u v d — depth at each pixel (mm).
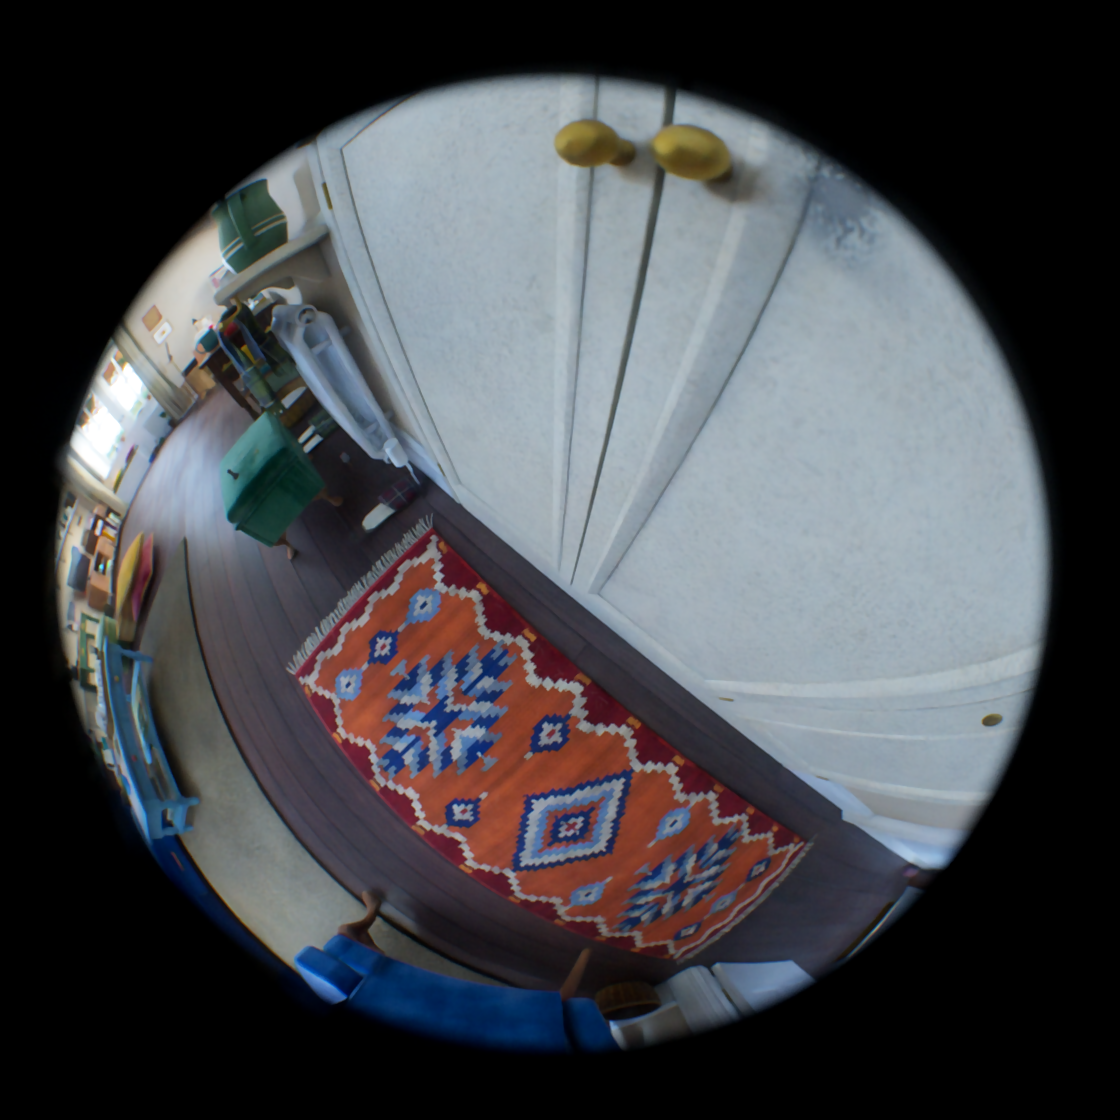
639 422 184
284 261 154
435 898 430
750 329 87
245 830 366
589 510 345
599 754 621
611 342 144
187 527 850
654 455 196
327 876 382
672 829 535
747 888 404
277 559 787
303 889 317
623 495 267
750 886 406
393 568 775
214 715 535
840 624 169
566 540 463
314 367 382
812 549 155
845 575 141
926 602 85
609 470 252
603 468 256
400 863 473
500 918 414
